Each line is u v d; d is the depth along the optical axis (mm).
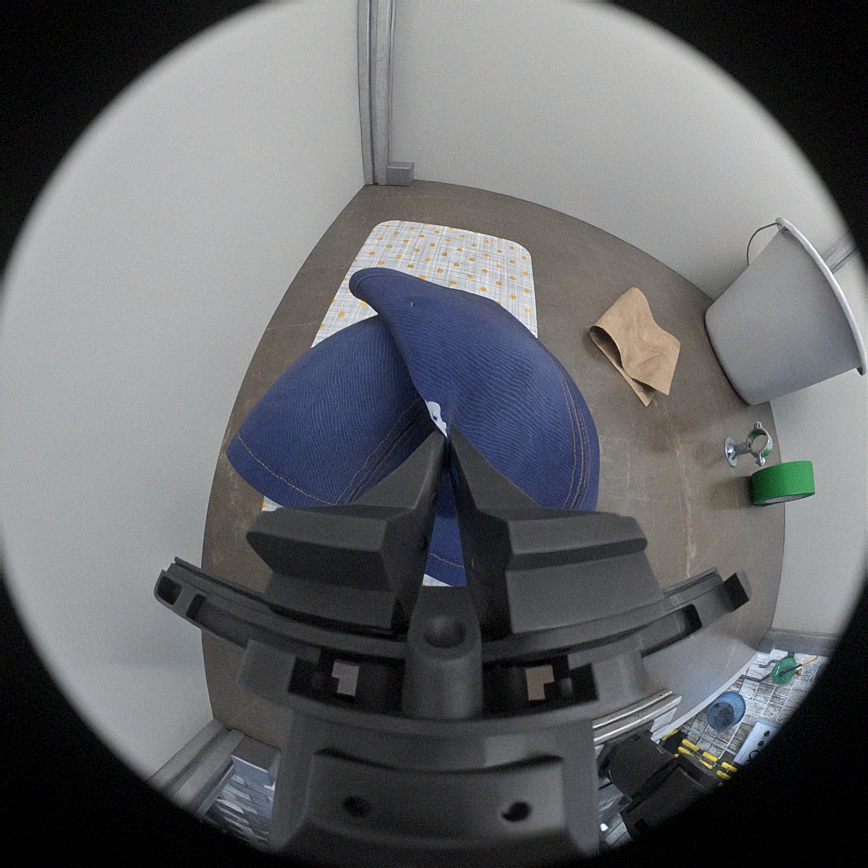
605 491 199
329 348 128
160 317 94
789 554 169
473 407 113
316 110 123
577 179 272
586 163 237
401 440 146
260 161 111
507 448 124
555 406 124
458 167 303
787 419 244
